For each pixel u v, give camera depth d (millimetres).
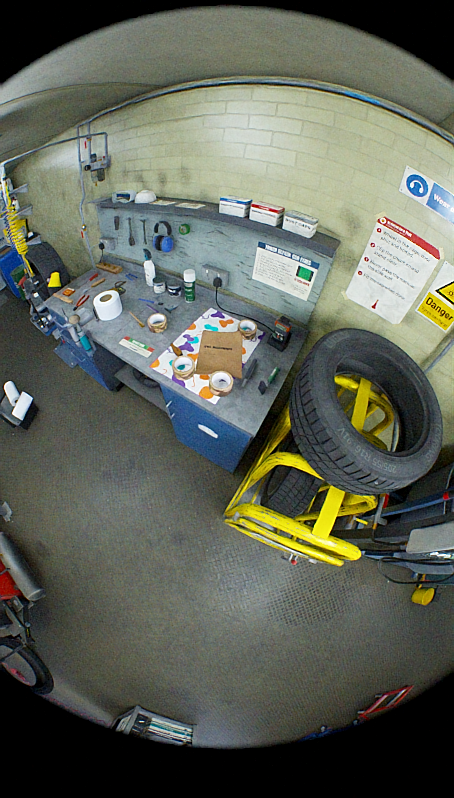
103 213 1217
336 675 498
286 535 1375
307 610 1007
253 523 665
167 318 1225
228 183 797
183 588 1097
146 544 1258
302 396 677
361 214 637
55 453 1521
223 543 1326
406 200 487
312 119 423
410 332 843
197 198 918
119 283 1412
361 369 961
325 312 1051
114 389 1936
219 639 855
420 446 553
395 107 196
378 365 924
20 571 660
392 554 937
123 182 981
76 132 660
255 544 1334
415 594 889
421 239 554
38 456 1469
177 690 446
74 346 1520
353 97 262
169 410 1235
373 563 1198
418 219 509
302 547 615
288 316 1190
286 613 1002
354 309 950
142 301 1302
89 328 1143
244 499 1523
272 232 710
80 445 1605
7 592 448
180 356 1011
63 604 788
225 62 215
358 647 685
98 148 803
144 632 819
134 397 1924
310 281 961
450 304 629
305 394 661
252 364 1062
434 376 887
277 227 736
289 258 933
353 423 805
